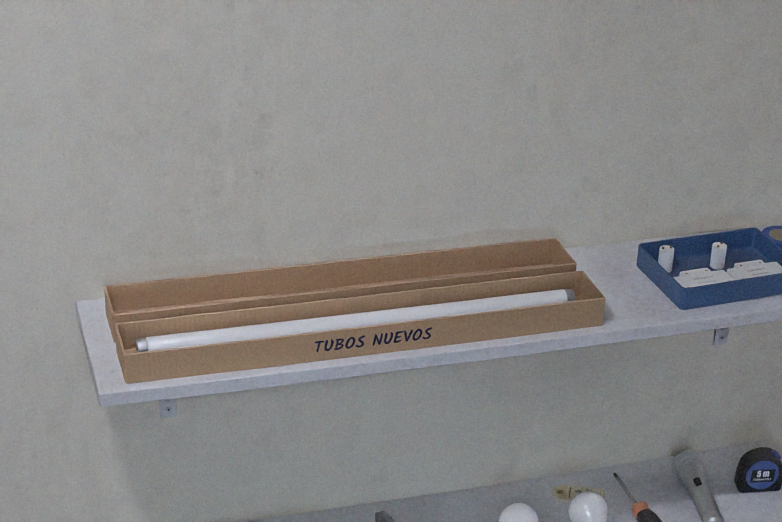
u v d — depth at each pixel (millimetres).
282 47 2081
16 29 1960
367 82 2140
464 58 2167
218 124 2103
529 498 2482
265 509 2405
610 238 2370
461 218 2278
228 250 2191
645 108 2287
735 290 2213
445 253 2239
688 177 2363
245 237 2190
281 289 2187
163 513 2353
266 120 2121
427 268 2241
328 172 2183
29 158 2043
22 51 1975
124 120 2060
